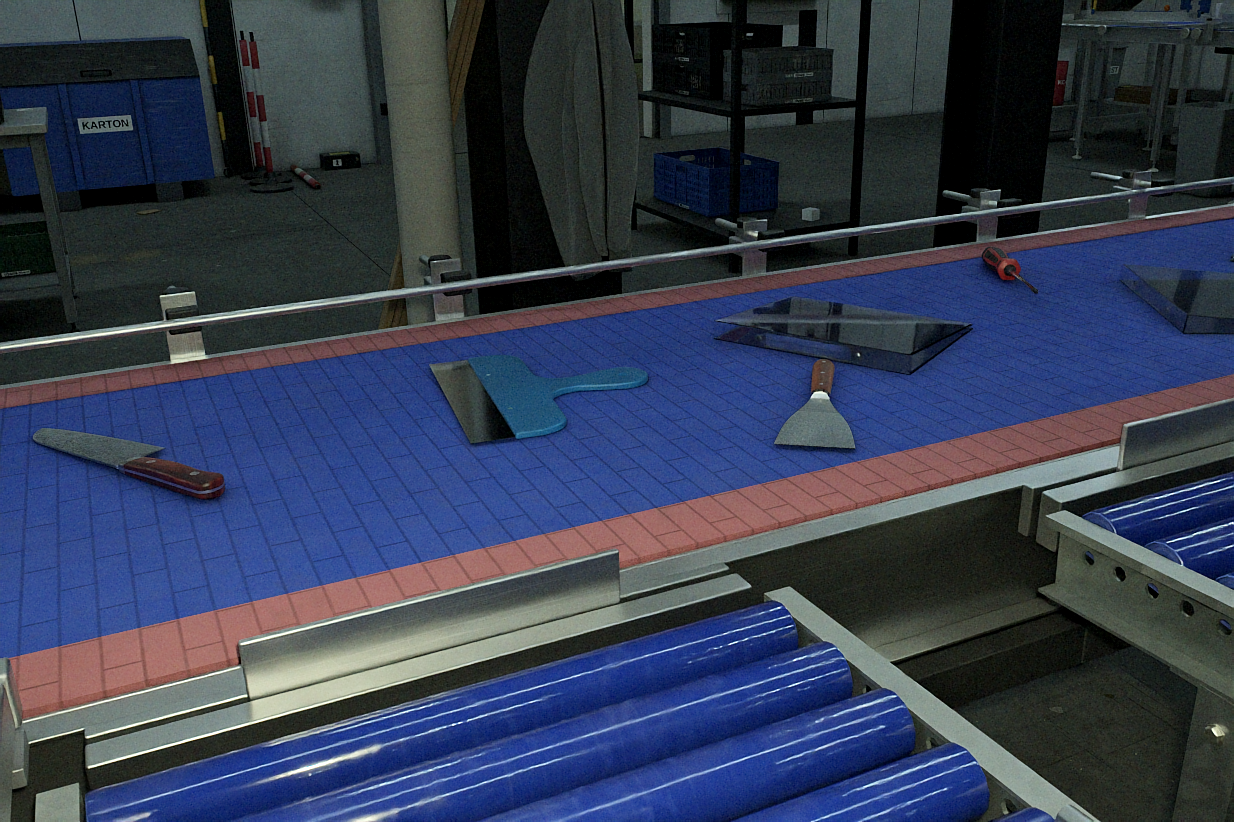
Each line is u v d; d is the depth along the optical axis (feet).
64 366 13.597
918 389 3.934
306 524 3.071
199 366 4.346
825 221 17.802
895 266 5.534
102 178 22.897
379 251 18.883
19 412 3.924
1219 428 3.428
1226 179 6.444
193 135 23.360
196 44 25.319
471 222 20.909
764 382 4.035
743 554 2.889
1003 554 3.416
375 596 2.706
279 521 3.091
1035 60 13.634
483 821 1.940
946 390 3.918
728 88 17.165
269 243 19.643
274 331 14.746
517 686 2.327
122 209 22.885
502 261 9.492
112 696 2.374
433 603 2.451
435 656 2.468
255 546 2.958
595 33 8.055
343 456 3.500
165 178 23.397
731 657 2.491
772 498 3.155
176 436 3.685
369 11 26.250
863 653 2.439
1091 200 6.040
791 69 16.566
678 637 2.480
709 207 18.180
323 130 27.082
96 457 3.477
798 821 1.909
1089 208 20.819
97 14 24.316
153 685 2.416
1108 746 6.608
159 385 4.153
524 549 2.910
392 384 4.105
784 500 3.141
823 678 2.359
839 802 1.948
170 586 2.773
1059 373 4.053
